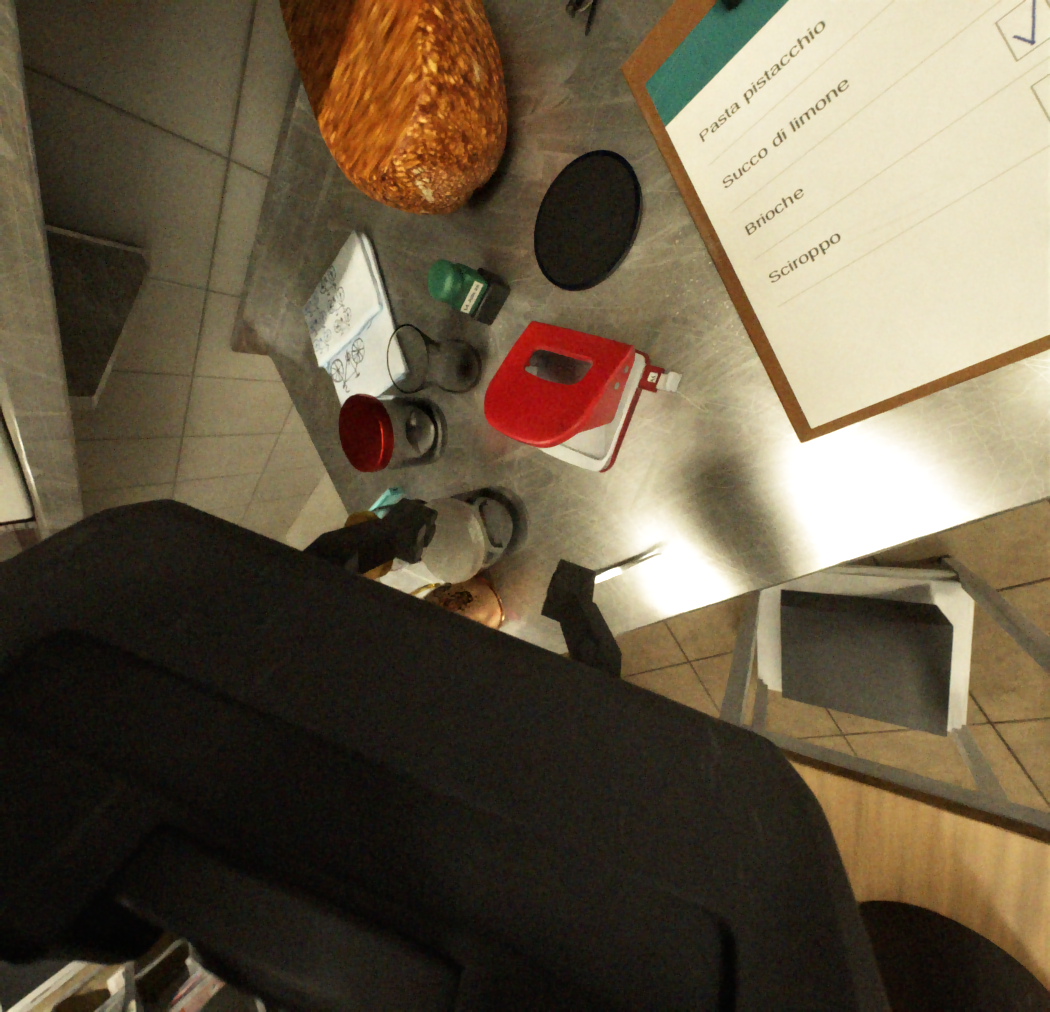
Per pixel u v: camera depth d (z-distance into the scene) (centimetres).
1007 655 83.5
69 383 37.6
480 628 9.9
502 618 47.7
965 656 76.9
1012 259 19.5
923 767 96.2
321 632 8.7
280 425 94.8
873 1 20.4
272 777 6.8
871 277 22.6
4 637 7.1
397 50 25.5
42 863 5.2
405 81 25.5
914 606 78.1
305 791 6.7
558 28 30.3
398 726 7.7
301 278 59.5
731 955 6.4
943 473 22.8
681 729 9.1
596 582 37.9
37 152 38.2
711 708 126.0
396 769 7.1
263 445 98.5
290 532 159.6
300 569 9.8
